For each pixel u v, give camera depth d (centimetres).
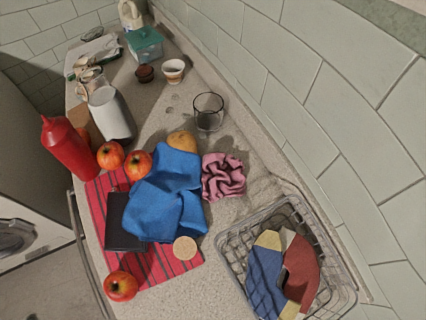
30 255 96.4
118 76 71.8
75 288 113.0
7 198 58.6
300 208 43.5
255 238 47.3
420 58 14.1
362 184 28.7
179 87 68.3
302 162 42.1
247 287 40.5
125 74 72.1
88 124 61.0
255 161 56.2
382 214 26.2
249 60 43.1
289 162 46.0
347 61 22.2
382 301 29.7
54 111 117.2
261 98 46.3
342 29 20.1
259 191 52.5
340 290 40.8
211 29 51.0
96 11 82.6
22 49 76.0
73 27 82.6
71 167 45.0
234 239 47.2
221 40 49.4
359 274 34.5
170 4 67.8
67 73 69.1
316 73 28.6
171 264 44.2
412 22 13.3
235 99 54.8
